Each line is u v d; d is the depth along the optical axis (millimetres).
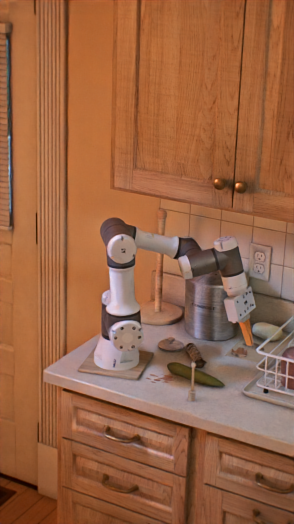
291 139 2517
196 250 2615
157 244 2653
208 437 2581
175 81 2631
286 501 2519
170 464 2670
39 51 3199
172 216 3149
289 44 2446
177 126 2668
